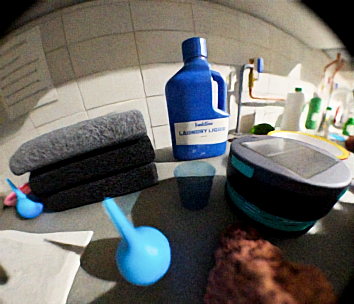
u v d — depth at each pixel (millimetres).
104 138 150
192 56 192
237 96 410
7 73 165
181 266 103
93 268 105
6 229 147
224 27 265
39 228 154
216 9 228
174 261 108
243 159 110
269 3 163
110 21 202
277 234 102
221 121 251
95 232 148
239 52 320
